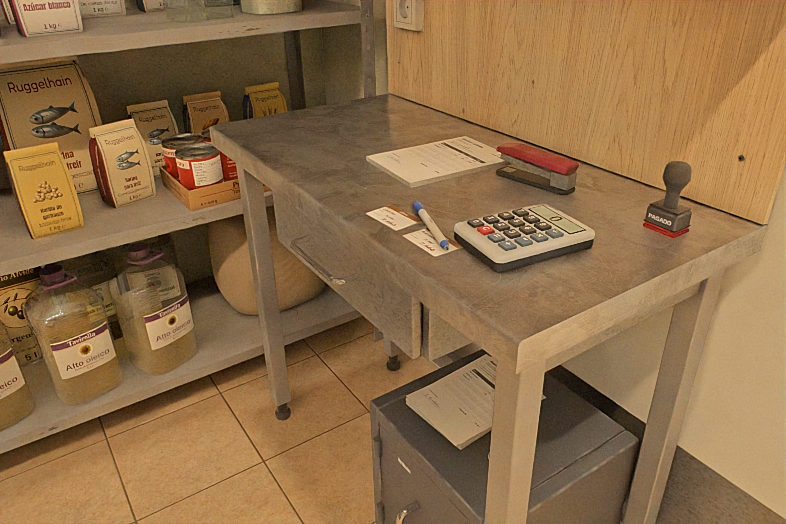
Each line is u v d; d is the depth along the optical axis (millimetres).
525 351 614
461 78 1233
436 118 1279
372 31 1484
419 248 775
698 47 816
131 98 1661
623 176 977
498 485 777
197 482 1439
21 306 1540
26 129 1394
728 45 784
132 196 1459
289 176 1002
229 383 1747
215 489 1421
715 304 973
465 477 985
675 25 834
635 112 924
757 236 814
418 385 1182
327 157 1080
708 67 813
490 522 821
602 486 1039
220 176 1452
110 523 1345
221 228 1686
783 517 979
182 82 1719
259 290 1415
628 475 1084
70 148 1460
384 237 804
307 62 1903
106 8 1404
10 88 1361
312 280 1793
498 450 754
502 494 776
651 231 805
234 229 1647
